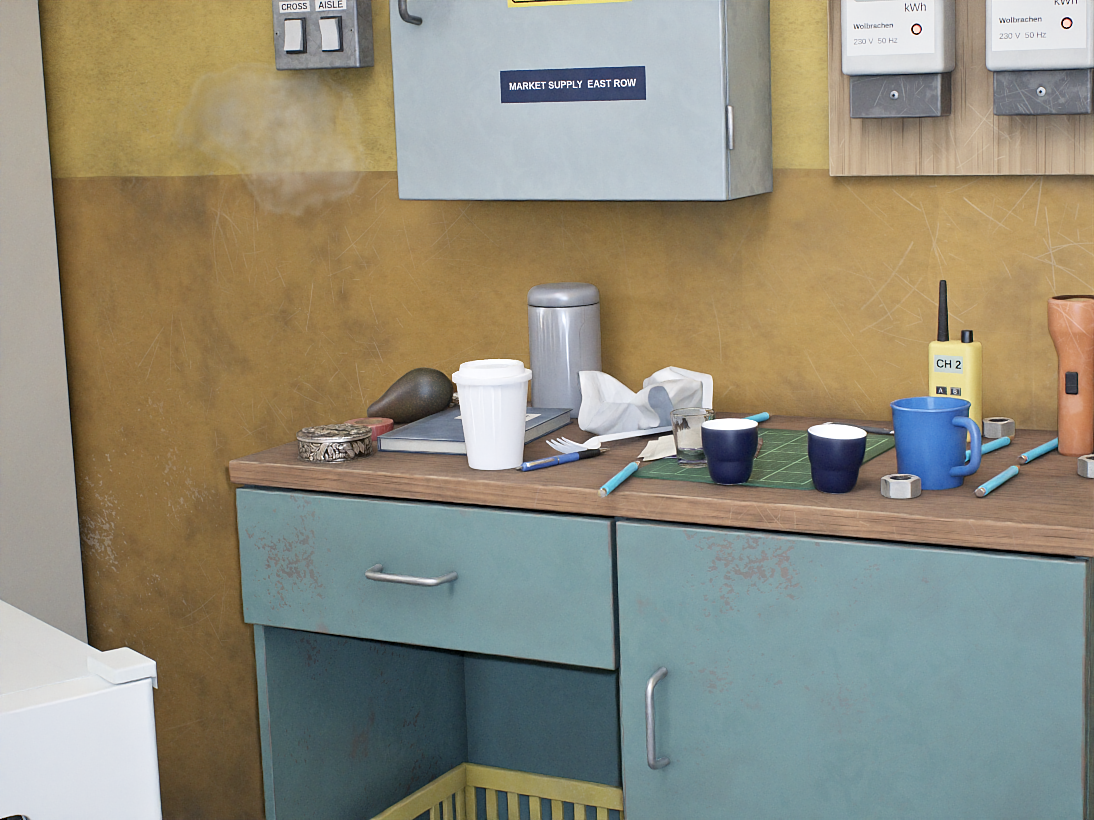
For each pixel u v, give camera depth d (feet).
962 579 6.410
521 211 8.768
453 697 9.203
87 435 10.209
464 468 7.473
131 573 10.221
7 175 9.705
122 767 6.704
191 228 9.663
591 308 8.366
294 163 9.308
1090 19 7.237
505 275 8.861
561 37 8.003
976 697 6.454
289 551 7.708
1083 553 6.215
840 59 7.898
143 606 10.219
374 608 7.557
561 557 7.121
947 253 7.874
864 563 6.564
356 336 9.302
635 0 7.821
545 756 9.138
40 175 9.902
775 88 8.105
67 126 9.932
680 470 7.249
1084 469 6.920
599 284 8.642
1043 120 7.554
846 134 7.937
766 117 8.086
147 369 9.944
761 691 6.825
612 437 7.743
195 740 10.201
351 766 8.501
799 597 6.698
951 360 7.571
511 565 7.229
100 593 10.347
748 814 6.929
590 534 7.048
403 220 9.071
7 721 6.444
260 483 7.734
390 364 9.237
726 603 6.834
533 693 9.112
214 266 9.634
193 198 9.627
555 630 7.184
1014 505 6.546
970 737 6.486
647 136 7.894
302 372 9.487
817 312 8.179
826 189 8.072
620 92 7.917
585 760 9.037
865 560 6.560
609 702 8.924
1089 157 7.494
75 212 10.000
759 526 6.737
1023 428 7.844
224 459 9.803
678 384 7.847
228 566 9.904
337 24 8.887
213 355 9.728
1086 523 6.267
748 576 6.776
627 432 7.825
